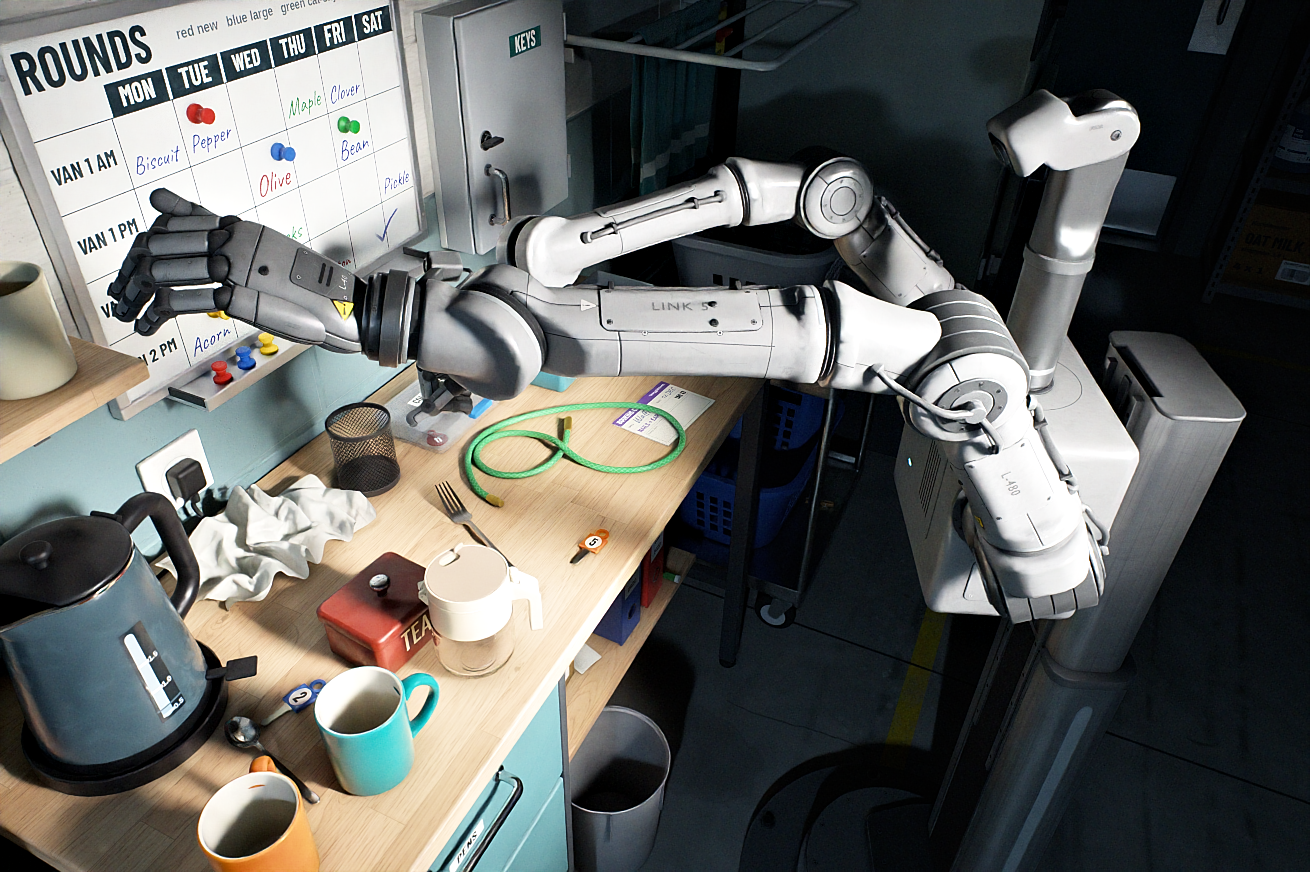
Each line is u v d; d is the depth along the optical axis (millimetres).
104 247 928
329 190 1193
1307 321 3542
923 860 1579
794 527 2276
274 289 567
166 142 960
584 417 1369
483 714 938
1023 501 758
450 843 931
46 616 757
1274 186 3327
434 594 897
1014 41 1996
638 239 991
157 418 1062
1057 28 3841
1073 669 1137
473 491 1223
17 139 819
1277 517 2588
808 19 2153
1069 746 1203
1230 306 3627
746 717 1997
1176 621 2257
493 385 632
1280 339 3421
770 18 2189
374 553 1123
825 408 1779
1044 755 1218
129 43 895
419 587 922
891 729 1981
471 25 1267
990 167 2155
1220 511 2603
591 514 1192
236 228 573
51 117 846
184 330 1045
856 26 2117
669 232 998
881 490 2641
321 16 1103
